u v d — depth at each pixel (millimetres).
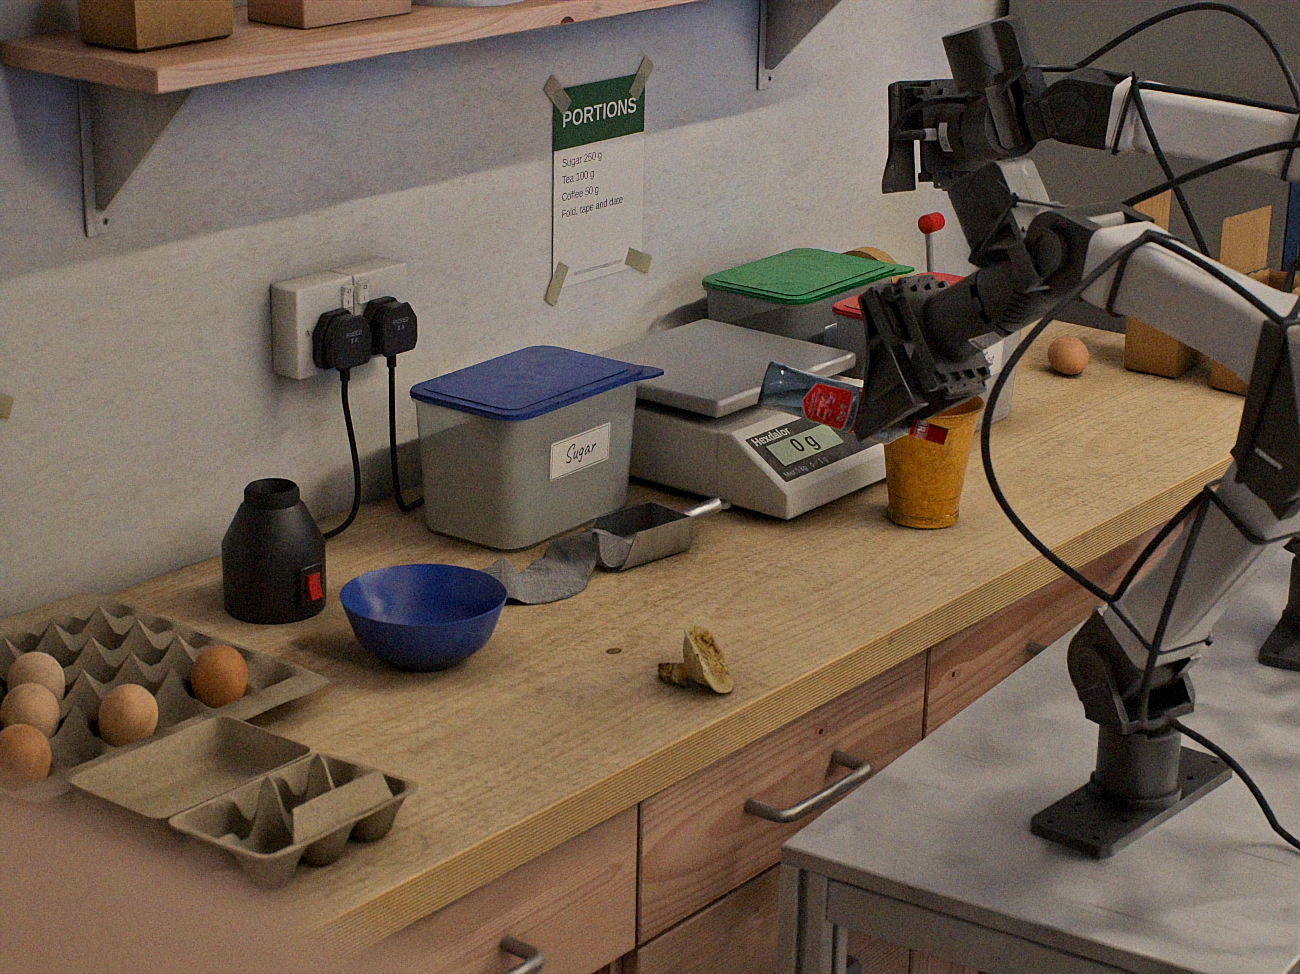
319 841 1786
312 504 2479
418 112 2475
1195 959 1767
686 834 2102
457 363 2600
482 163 2564
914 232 3230
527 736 2020
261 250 2352
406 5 2238
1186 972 1757
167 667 2081
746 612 2276
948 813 1973
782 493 2473
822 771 2250
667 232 2828
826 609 2286
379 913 1775
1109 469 2671
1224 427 2815
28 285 2151
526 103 2596
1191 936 1798
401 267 2451
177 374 2305
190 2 2055
